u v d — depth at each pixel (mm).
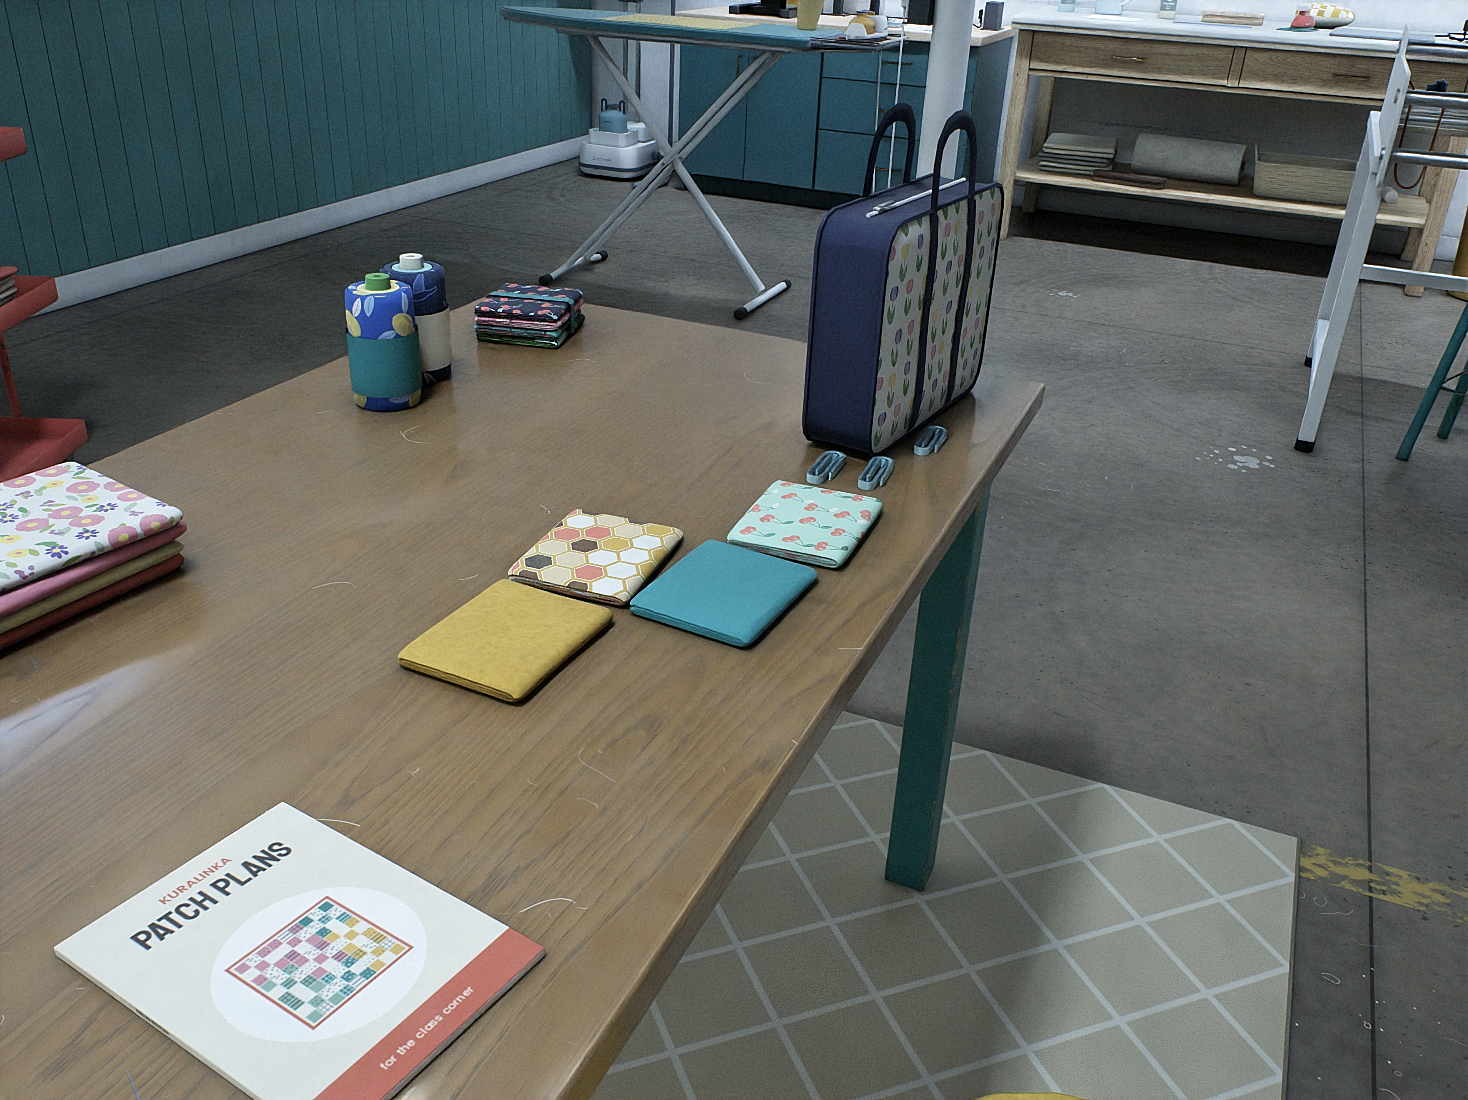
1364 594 2702
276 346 3831
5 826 750
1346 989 1696
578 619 964
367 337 1320
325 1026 622
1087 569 2751
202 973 649
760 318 4299
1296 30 4875
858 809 1980
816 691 915
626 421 1367
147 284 4347
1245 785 2086
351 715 864
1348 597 2687
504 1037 628
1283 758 2158
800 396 1459
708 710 887
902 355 1273
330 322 4061
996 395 1490
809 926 1750
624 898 718
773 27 4112
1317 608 2638
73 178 4006
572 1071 612
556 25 4186
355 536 1100
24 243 3900
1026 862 1887
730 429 1359
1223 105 5579
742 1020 1598
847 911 1779
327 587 1019
